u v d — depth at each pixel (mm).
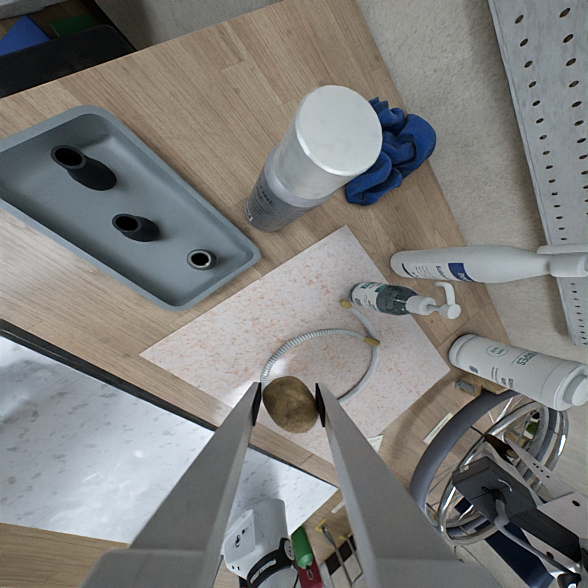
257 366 328
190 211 252
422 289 420
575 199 272
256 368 328
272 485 589
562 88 215
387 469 83
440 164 364
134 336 263
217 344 299
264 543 506
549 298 418
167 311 270
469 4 224
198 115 239
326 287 341
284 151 120
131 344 263
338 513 1849
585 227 286
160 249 250
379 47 300
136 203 233
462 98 283
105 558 54
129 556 54
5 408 352
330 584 1786
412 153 300
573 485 1171
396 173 301
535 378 356
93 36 424
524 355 390
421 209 378
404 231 375
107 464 426
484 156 315
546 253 196
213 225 261
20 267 215
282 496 611
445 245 417
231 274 258
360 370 405
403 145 292
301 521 661
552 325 462
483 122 287
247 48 242
